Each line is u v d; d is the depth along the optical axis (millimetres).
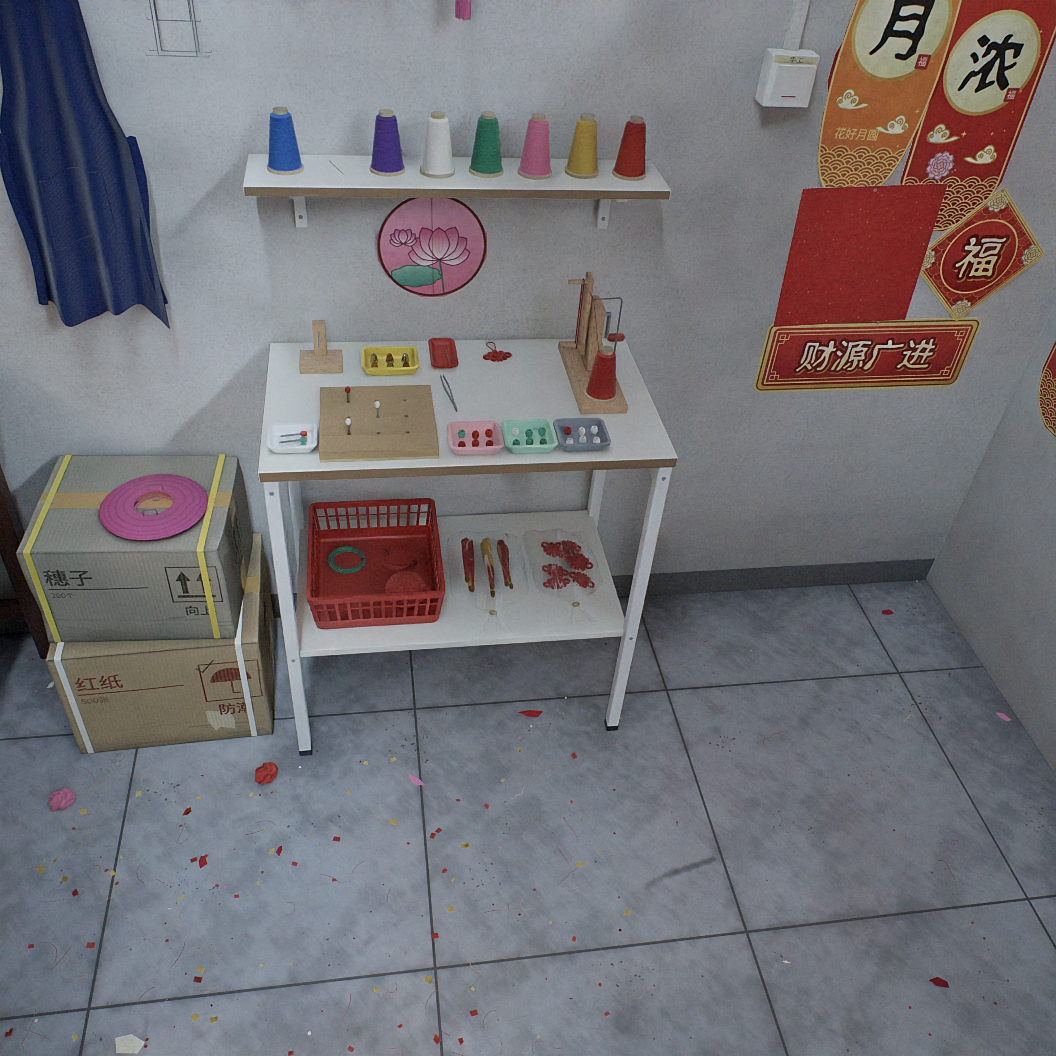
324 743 2123
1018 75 1780
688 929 1855
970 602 2476
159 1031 1650
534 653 2367
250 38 1553
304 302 1865
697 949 1826
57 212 1629
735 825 2037
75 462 1952
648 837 2001
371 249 1815
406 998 1720
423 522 2225
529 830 1994
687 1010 1738
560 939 1822
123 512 1824
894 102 1778
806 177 1851
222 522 1844
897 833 2049
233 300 1840
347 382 1808
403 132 1685
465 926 1829
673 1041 1696
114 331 1845
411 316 1918
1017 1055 1718
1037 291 2103
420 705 2221
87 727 2007
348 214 1765
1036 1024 1763
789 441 2277
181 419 1993
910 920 1901
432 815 2005
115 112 1595
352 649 1922
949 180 1898
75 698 1944
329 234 1784
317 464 1612
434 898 1867
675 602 2537
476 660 2337
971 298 2085
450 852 1944
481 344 1949
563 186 1648
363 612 1992
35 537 1775
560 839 1983
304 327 1899
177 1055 1624
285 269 1815
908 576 2652
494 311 1938
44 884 1834
